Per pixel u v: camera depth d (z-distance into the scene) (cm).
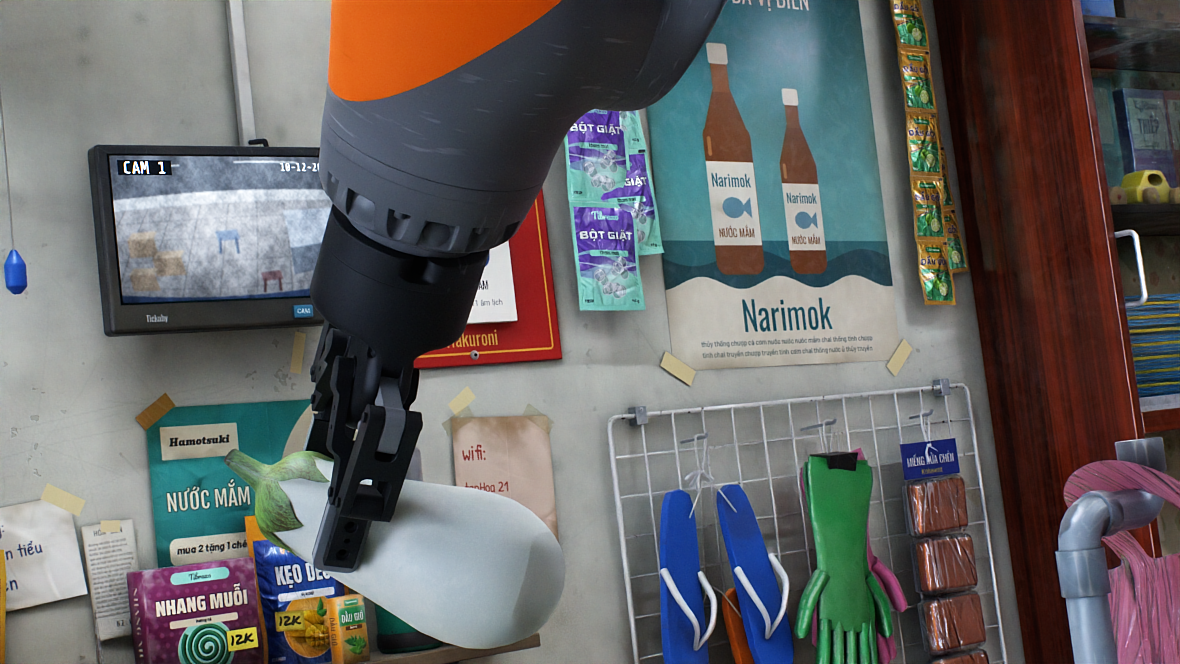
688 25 76.4
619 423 231.5
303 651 197.9
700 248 243.2
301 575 199.3
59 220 193.2
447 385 217.7
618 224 231.3
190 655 187.9
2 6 193.1
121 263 188.5
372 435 79.8
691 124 245.5
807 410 250.1
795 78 257.8
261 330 204.8
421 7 72.4
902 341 262.1
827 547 235.6
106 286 187.8
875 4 269.6
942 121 274.2
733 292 245.4
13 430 187.2
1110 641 115.5
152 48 202.3
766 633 229.9
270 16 211.3
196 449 198.0
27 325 189.6
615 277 229.3
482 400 220.2
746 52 253.2
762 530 242.4
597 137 231.6
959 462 265.6
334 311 81.6
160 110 201.7
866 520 241.4
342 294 81.1
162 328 190.2
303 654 197.9
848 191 260.5
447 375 217.9
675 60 77.4
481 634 85.4
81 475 190.6
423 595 85.0
